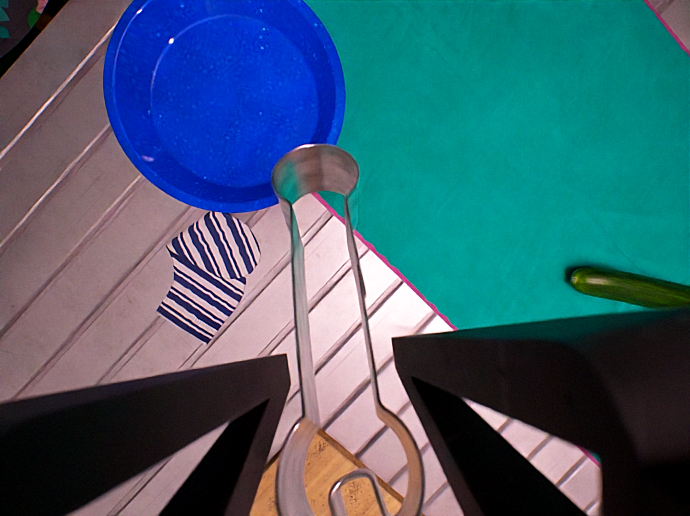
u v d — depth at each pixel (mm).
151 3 317
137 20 319
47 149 353
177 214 369
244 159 365
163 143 356
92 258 368
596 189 396
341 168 129
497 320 406
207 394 54
